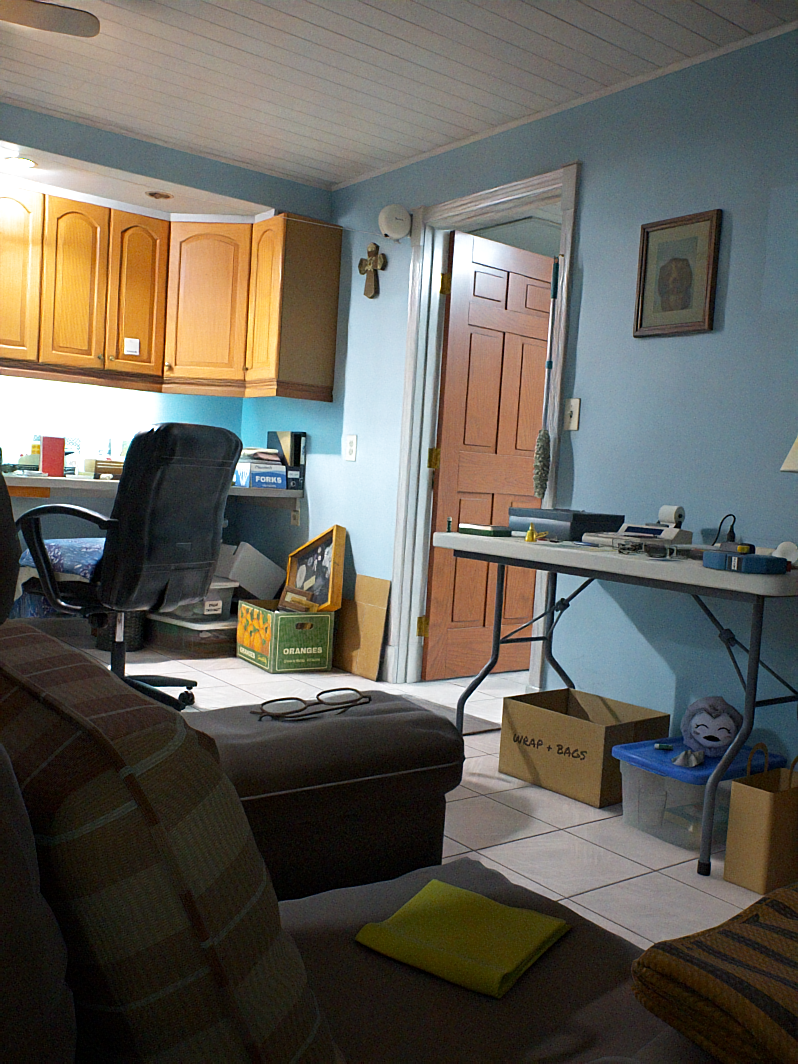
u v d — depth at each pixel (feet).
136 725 1.456
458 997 2.733
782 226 9.429
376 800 3.546
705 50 10.042
